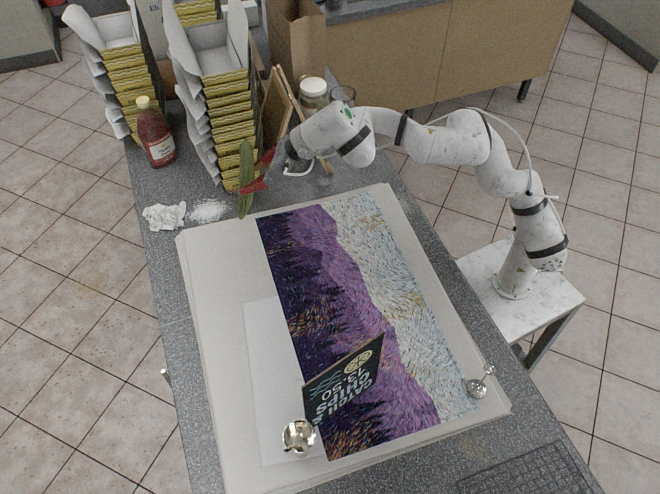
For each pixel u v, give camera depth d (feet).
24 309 7.774
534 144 10.051
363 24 7.872
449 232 8.695
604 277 8.135
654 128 10.346
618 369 7.187
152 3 5.424
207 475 3.645
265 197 5.286
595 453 6.495
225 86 4.317
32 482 6.285
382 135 10.212
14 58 11.326
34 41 11.249
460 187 9.339
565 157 9.825
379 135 10.212
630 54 11.843
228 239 4.920
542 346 6.004
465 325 4.380
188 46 4.320
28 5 10.684
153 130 5.167
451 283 4.641
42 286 8.027
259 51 6.923
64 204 9.081
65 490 6.229
